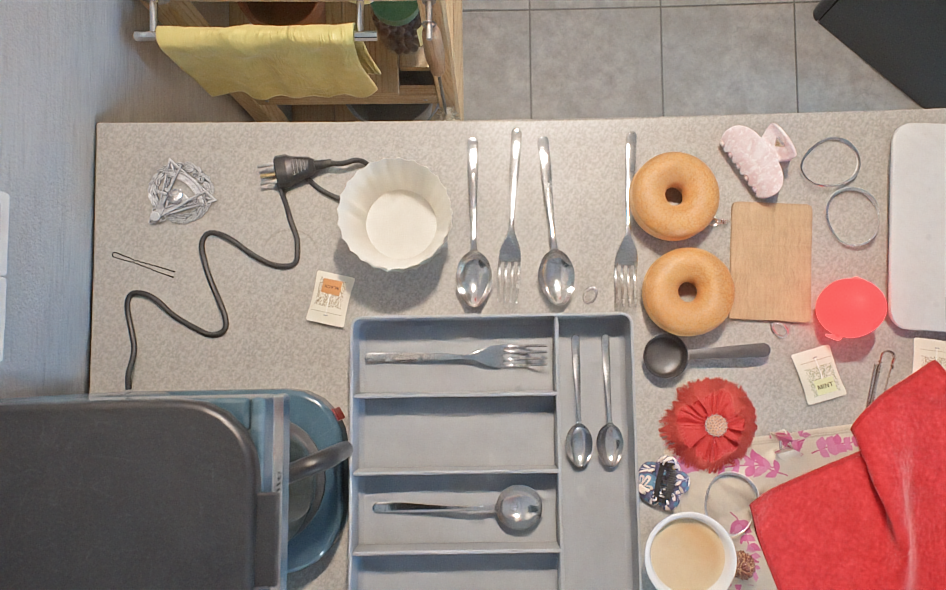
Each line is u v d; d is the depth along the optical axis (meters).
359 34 0.922
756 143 0.828
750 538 0.819
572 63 1.795
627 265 0.844
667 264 0.806
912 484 0.818
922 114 0.859
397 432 0.828
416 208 0.835
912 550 0.806
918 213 0.831
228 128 0.863
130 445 0.512
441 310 0.843
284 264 0.844
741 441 0.811
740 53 1.794
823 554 0.815
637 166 0.856
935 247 0.828
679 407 0.821
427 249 0.818
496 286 0.845
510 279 0.842
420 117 1.477
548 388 0.831
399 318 0.800
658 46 1.797
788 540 0.816
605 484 0.822
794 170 0.854
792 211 0.846
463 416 0.829
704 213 0.809
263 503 0.514
